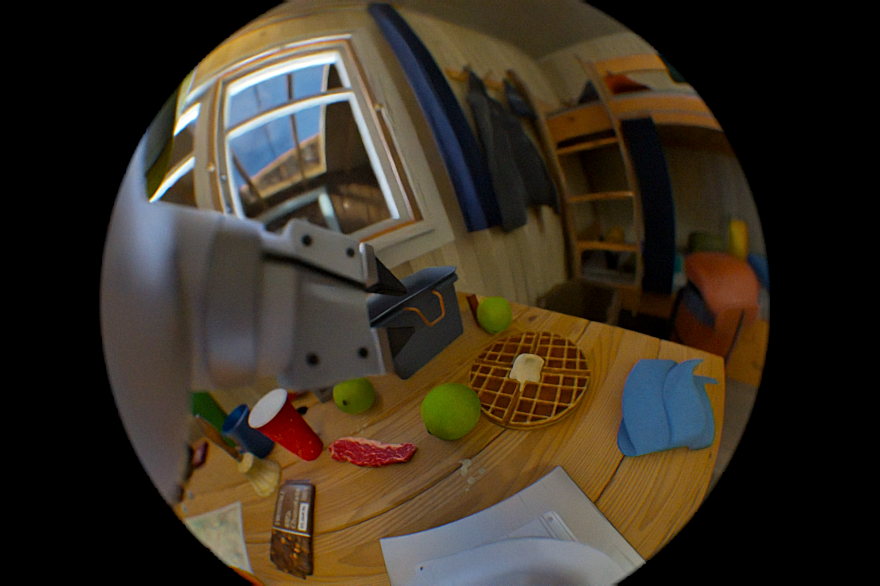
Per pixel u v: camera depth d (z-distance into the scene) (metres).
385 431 0.243
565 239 0.985
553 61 0.622
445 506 0.129
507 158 0.556
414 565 0.064
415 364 0.338
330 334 0.087
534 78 0.738
